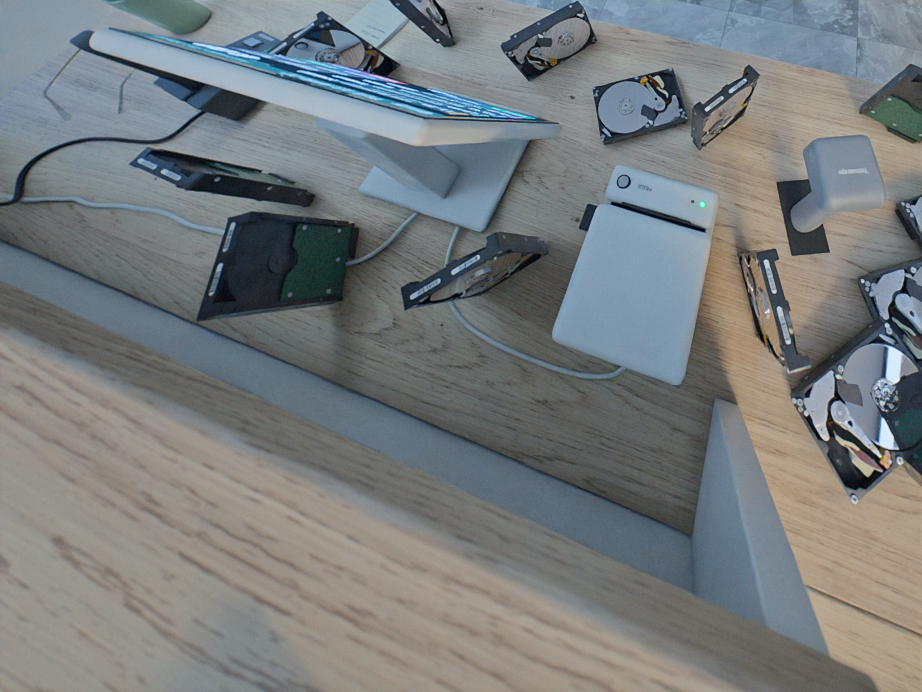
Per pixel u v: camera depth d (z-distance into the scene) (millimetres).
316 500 145
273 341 448
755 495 249
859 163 356
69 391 163
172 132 588
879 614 337
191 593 134
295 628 129
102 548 140
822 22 1588
